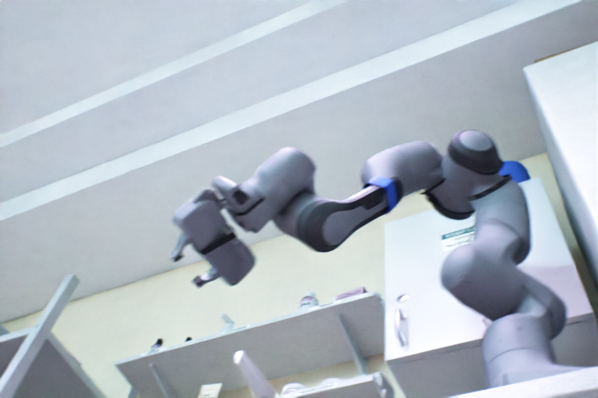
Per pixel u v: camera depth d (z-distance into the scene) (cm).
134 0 267.1
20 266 298.7
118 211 275.6
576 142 137.7
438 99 233.1
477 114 234.5
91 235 284.3
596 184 123.9
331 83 246.0
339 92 235.8
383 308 182.7
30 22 277.2
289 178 124.6
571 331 141.4
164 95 266.4
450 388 154.8
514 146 239.6
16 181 298.0
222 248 123.2
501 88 228.3
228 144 252.4
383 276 221.6
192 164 259.1
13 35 281.2
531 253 160.6
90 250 288.9
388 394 168.3
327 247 123.4
